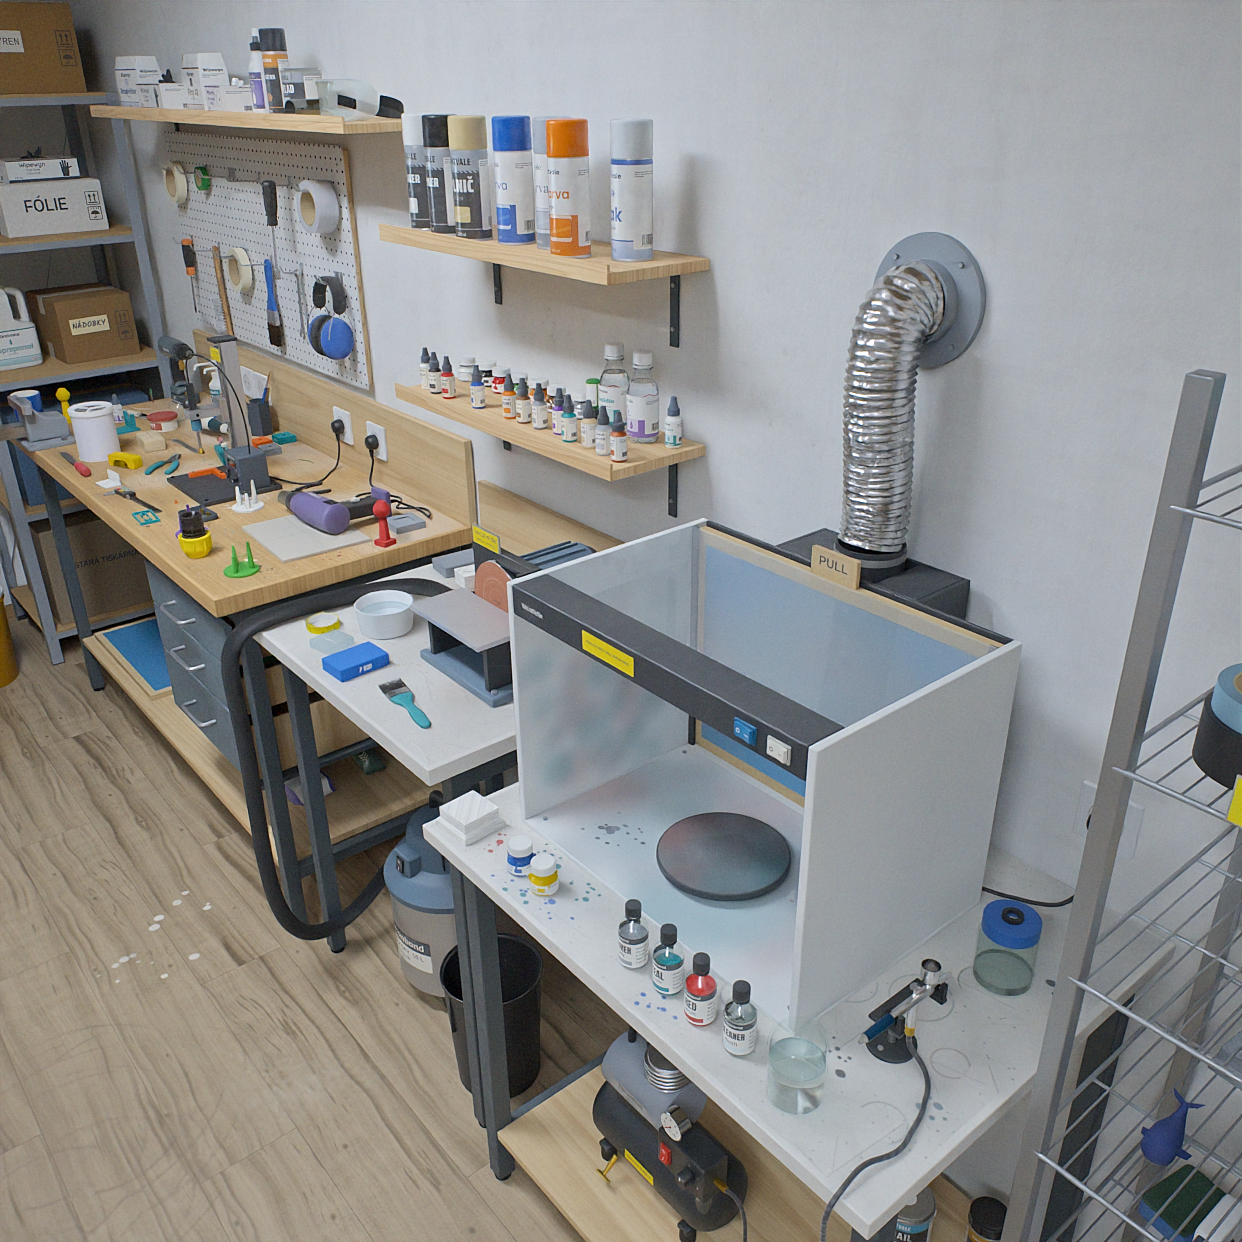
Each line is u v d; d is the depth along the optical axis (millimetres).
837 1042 1318
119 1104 2227
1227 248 1171
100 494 2775
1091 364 1323
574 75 1871
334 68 2465
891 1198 1136
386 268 2544
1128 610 1377
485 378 2228
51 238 3448
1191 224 1192
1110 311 1287
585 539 2205
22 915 2733
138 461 2952
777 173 1601
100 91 3650
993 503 1482
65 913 2737
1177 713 1051
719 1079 1272
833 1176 1159
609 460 1812
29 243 3413
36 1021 2426
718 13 1599
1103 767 983
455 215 1944
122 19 3327
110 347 3741
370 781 2875
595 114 1859
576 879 1589
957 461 1507
